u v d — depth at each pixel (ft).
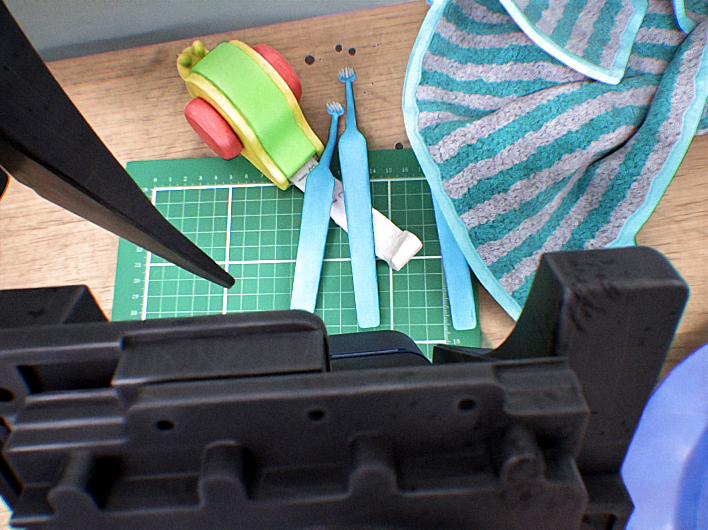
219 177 1.219
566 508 0.272
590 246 1.081
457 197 1.057
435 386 0.245
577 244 1.089
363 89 1.247
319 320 0.289
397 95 1.235
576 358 0.324
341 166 1.141
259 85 1.042
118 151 1.271
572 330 0.311
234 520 0.267
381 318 1.112
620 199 1.050
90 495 0.251
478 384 0.245
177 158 1.252
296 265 1.118
